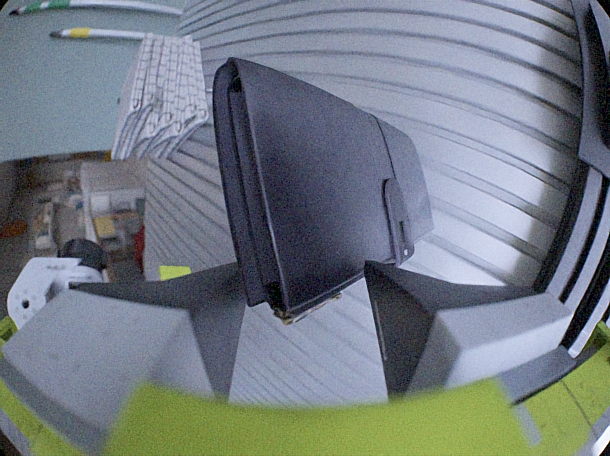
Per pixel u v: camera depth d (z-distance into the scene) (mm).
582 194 103
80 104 600
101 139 734
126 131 373
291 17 297
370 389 287
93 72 576
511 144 164
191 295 54
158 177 634
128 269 2790
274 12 303
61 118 563
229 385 65
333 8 244
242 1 350
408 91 227
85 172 3086
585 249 107
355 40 238
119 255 2944
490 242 189
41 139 527
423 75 203
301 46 285
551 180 150
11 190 2688
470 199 198
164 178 590
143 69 341
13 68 281
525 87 141
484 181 189
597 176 89
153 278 758
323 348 335
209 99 426
